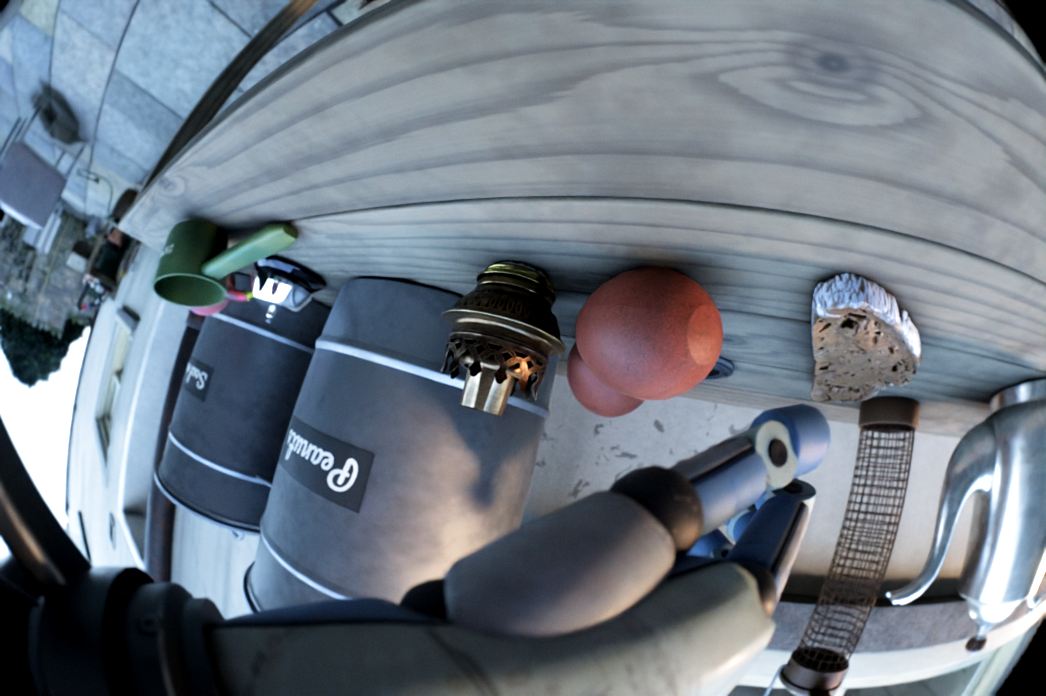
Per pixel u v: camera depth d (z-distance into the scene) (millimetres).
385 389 273
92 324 3627
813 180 87
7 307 2724
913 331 114
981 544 89
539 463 549
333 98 112
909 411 201
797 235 114
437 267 255
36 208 1202
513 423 305
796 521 62
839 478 365
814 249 116
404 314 288
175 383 917
